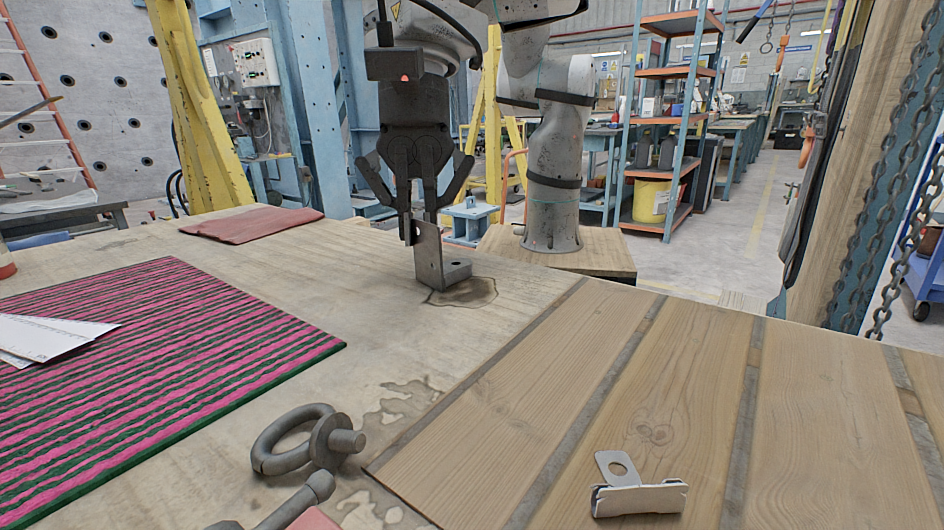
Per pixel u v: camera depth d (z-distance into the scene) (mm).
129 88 5192
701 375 287
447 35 363
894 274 551
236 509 205
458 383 287
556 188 896
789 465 215
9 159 4505
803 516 189
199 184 1419
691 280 2548
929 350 1789
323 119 3279
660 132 4935
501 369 301
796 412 251
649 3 11414
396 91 380
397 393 283
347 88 5044
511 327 362
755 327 344
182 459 235
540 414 256
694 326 349
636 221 3399
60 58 4664
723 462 218
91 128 4982
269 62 2843
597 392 274
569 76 807
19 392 291
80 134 4916
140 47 5200
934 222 3161
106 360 326
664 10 11270
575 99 816
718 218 3827
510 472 216
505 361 310
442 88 401
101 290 458
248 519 199
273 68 2872
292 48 3225
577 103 818
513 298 416
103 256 583
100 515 204
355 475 221
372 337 354
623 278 841
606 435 238
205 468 229
